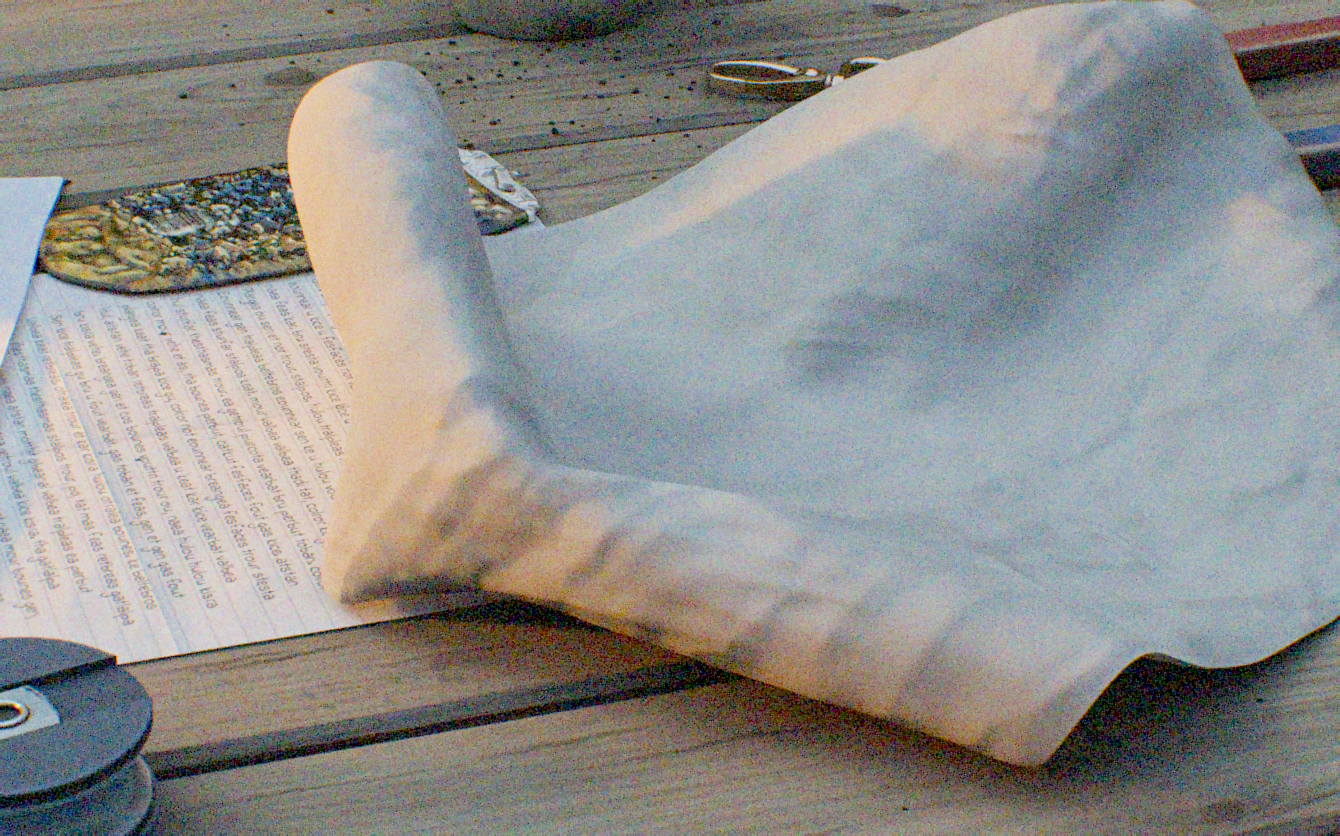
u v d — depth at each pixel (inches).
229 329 34.67
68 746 25.58
